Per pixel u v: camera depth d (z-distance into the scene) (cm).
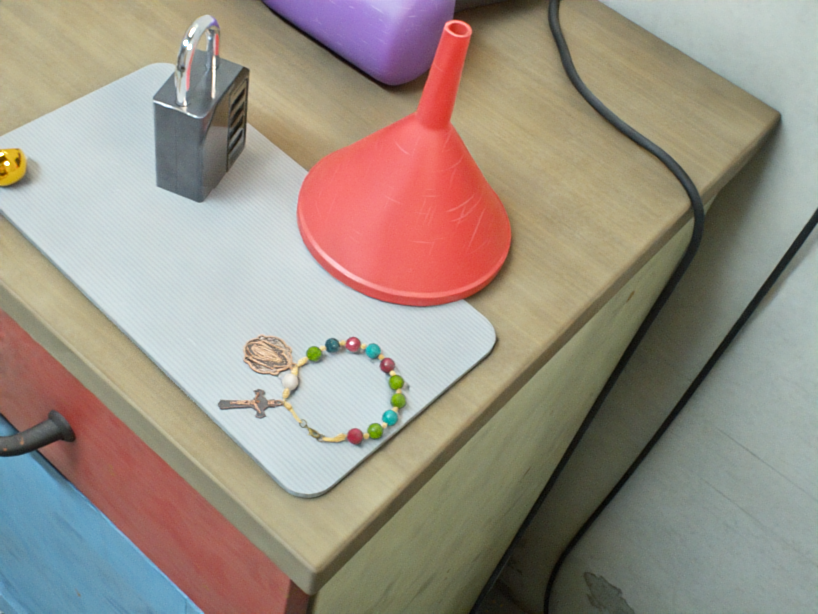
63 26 61.5
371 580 61.0
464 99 63.1
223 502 46.0
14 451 55.7
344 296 51.8
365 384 48.8
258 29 64.1
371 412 48.0
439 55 46.9
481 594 104.4
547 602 121.9
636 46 69.1
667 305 84.2
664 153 60.9
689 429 90.5
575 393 80.3
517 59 66.3
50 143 55.1
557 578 119.1
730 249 76.8
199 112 49.7
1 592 106.0
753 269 76.5
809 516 86.6
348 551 45.3
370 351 49.2
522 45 67.3
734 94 67.6
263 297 51.0
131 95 58.2
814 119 66.7
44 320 48.9
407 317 51.7
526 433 73.2
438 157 50.0
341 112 60.7
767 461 86.4
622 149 62.6
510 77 65.1
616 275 56.3
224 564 52.1
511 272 55.2
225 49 62.5
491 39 67.2
